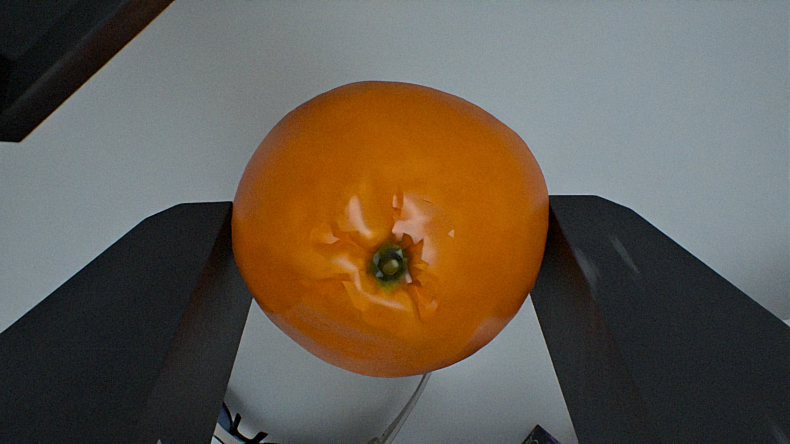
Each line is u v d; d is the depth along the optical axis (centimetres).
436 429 29.2
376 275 7.7
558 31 30.4
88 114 30.7
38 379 6.8
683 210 29.7
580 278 8.5
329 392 29.5
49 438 6.2
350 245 7.5
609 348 7.4
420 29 30.6
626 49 30.3
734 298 8.0
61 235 30.3
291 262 7.8
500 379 29.3
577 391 8.7
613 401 7.3
